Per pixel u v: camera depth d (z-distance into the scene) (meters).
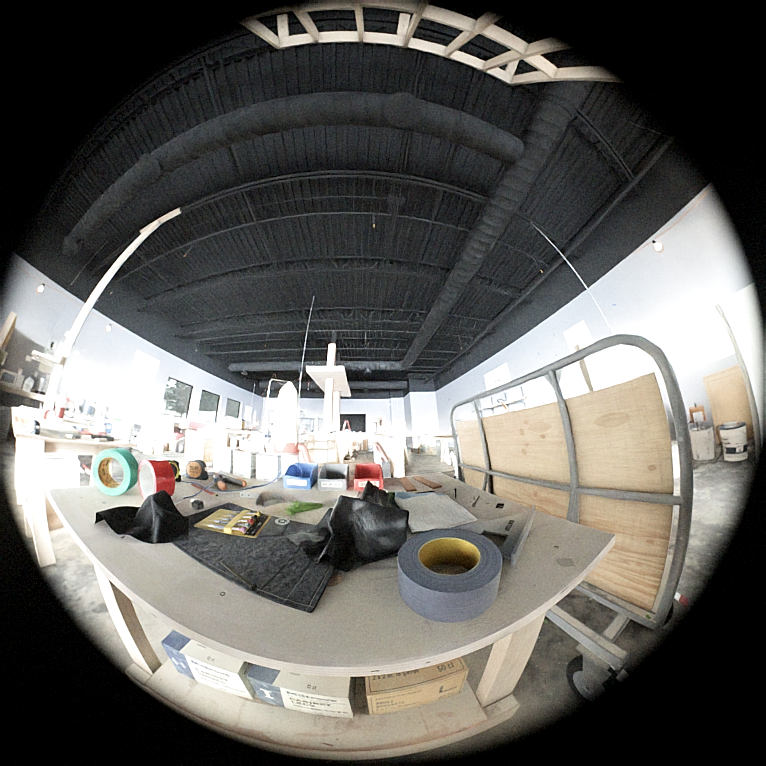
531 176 0.836
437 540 0.180
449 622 0.071
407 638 0.061
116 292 1.507
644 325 0.950
